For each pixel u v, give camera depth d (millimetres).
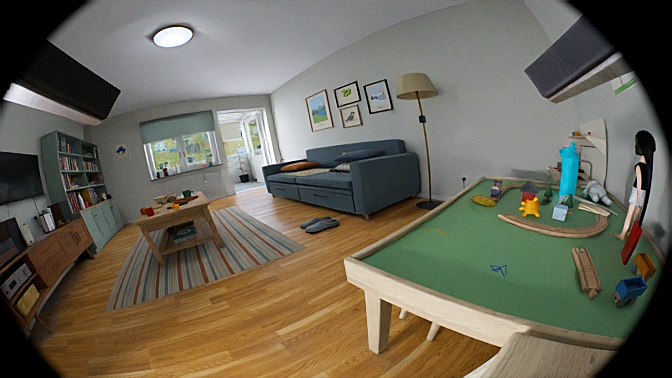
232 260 1277
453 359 379
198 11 714
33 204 620
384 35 1543
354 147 2474
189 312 737
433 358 411
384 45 1632
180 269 1164
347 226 1677
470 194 681
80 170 1511
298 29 1446
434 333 478
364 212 1674
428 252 365
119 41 597
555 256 223
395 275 298
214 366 426
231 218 2301
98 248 1500
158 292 873
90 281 859
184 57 1455
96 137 2055
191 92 2648
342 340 577
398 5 958
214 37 1247
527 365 53
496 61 945
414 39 1351
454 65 1259
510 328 136
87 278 892
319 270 1089
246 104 3727
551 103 785
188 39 1081
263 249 1414
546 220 355
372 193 1656
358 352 508
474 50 1020
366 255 390
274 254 1323
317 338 599
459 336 473
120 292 806
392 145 2046
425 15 1058
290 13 1097
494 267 266
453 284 257
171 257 1356
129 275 1036
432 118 1726
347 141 2764
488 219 449
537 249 266
